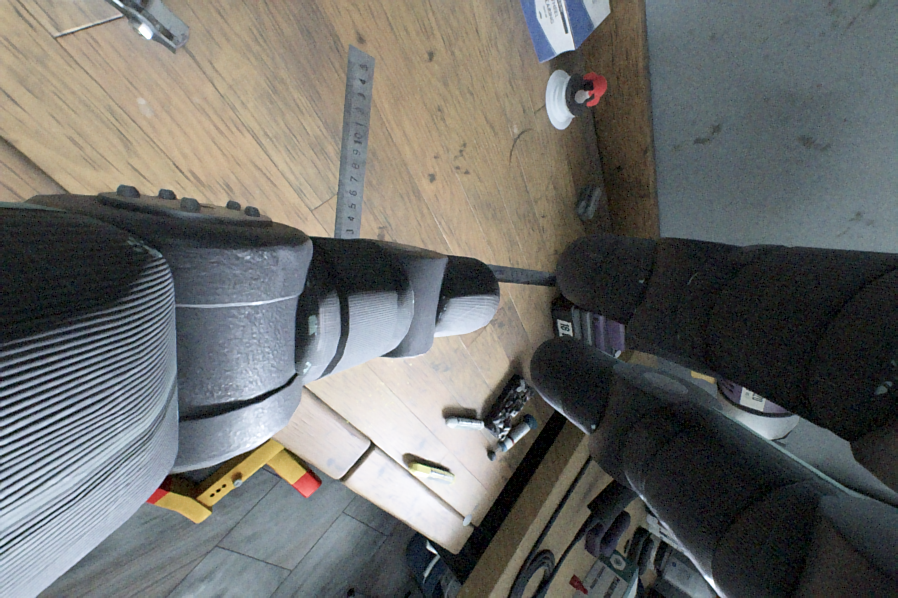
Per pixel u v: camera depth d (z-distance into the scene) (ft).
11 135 0.471
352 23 0.731
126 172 0.553
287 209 0.723
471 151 1.027
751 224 1.369
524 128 1.162
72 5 0.482
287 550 3.892
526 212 1.266
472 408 1.300
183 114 0.583
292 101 0.687
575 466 1.711
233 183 0.651
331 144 0.755
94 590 2.781
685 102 1.233
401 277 0.208
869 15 0.856
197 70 0.584
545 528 1.604
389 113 0.829
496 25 0.989
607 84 1.299
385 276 0.194
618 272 0.229
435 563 4.831
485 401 1.346
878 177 1.042
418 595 5.232
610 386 0.236
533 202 1.281
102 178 0.537
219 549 3.380
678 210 1.527
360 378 0.935
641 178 1.466
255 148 0.663
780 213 1.277
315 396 0.867
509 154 1.140
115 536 2.798
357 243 0.198
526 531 1.507
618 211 1.657
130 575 2.926
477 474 1.418
